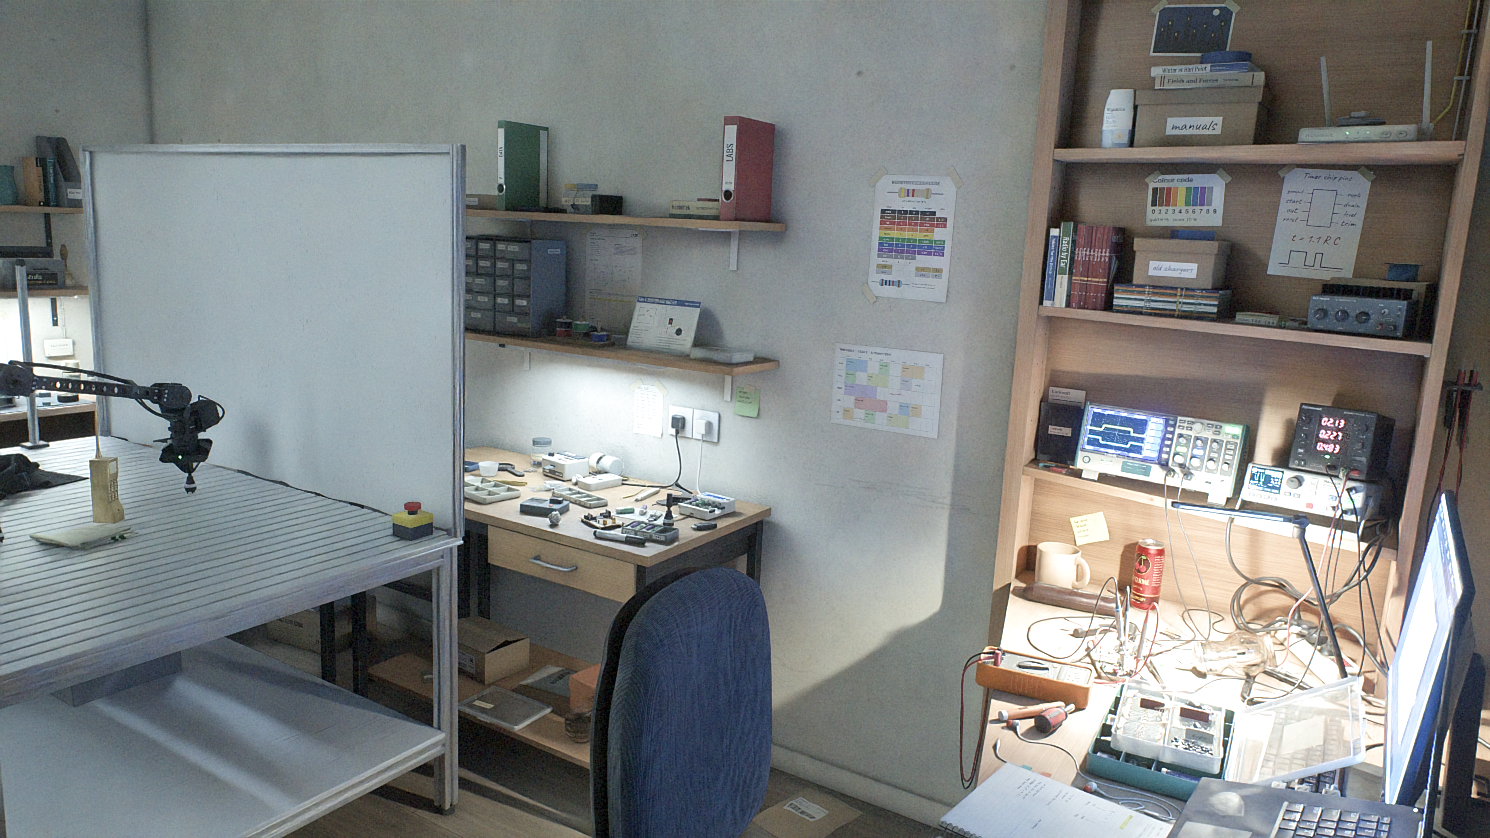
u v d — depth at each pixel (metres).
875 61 2.490
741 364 2.629
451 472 2.523
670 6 2.787
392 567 2.349
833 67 2.552
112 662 1.849
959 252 2.438
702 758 1.372
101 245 3.277
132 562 2.229
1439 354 1.706
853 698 2.753
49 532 2.400
